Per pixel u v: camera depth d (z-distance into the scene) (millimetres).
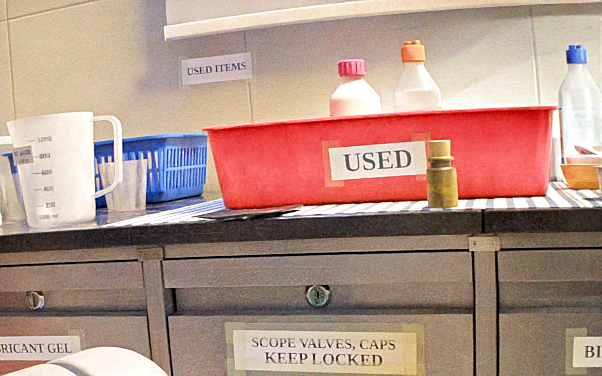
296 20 1514
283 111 1631
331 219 855
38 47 1812
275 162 996
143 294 1016
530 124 876
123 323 1001
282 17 1523
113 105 1771
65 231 982
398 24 1504
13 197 1919
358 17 1531
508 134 889
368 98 1019
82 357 272
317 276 896
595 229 751
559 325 804
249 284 928
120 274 989
